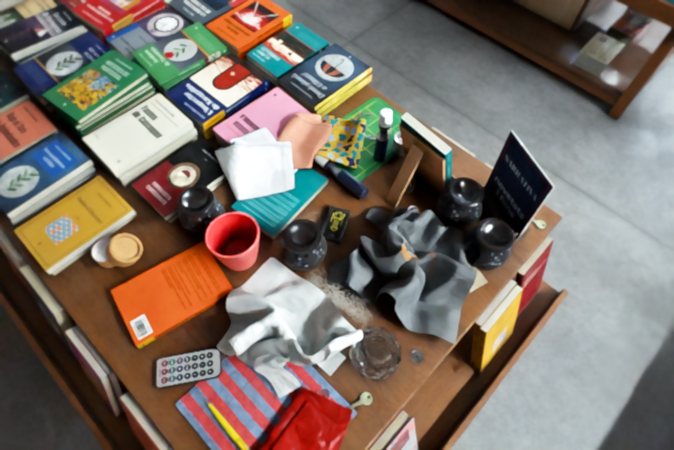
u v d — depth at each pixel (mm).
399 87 2538
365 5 2903
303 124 1150
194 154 1120
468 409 1087
